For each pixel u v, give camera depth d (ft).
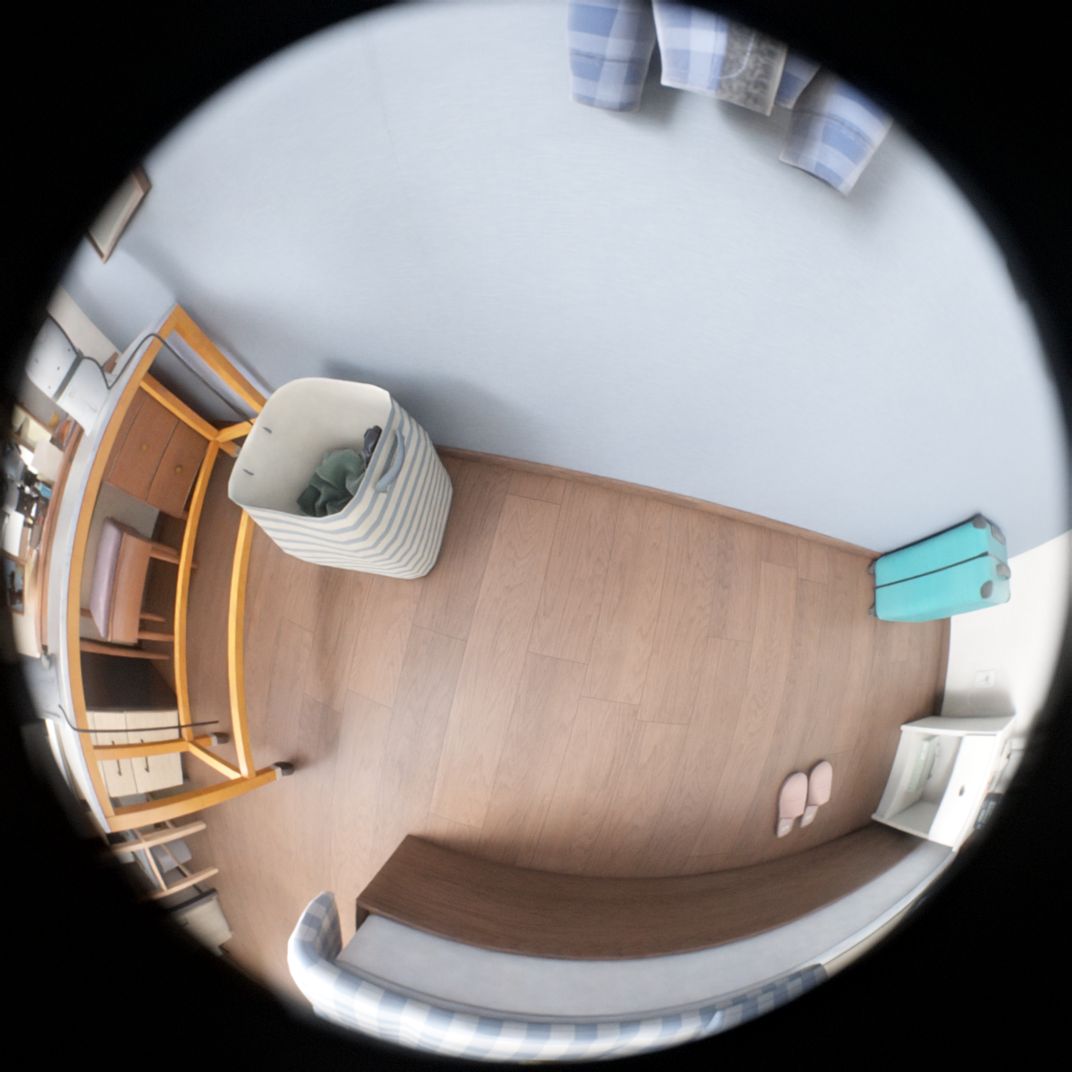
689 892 1.424
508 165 0.659
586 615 2.576
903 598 1.839
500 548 2.761
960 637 1.708
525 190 0.755
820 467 1.693
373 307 1.393
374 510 1.614
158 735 1.501
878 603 2.199
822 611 2.457
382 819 1.995
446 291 1.273
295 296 1.276
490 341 1.567
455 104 0.410
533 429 2.317
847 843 1.293
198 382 2.237
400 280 1.216
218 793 1.081
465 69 0.271
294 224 0.811
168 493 2.346
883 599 2.132
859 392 1.037
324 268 1.110
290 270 1.085
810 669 2.294
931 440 0.942
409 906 1.057
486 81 0.327
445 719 2.335
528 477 2.949
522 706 2.367
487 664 2.476
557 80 0.320
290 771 1.984
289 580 2.704
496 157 0.629
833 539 2.508
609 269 1.028
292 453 2.053
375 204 0.799
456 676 2.448
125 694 1.284
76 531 0.476
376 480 1.577
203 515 2.979
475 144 0.576
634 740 2.243
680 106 0.326
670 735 2.236
